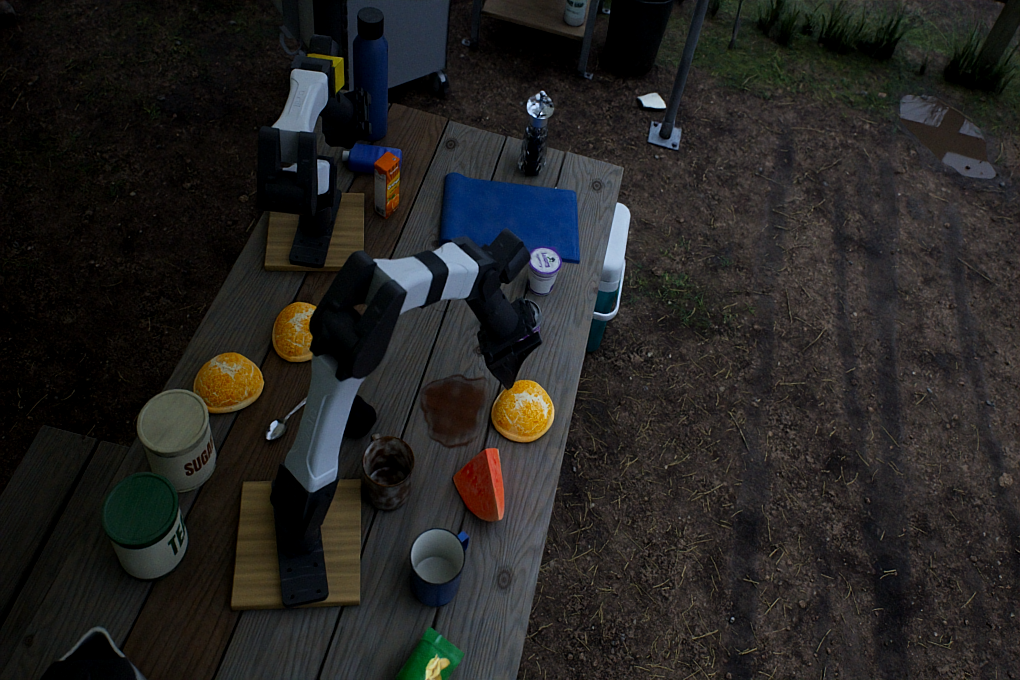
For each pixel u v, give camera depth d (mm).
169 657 1268
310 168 1419
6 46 3195
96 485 1740
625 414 2549
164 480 1309
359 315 1163
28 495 1711
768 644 2184
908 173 3377
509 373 1486
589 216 1924
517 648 1337
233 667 1270
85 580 1320
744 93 3565
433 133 2027
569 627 2149
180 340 2517
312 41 1643
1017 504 2523
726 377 2673
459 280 1272
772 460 2513
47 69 3147
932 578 2348
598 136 3291
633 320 2768
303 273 1730
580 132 3293
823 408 2648
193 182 2898
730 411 2600
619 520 2341
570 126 3307
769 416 2606
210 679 1258
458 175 1928
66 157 2896
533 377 1646
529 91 3404
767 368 2716
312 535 1340
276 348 1599
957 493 2520
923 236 3172
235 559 1352
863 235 3135
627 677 2091
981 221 3258
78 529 1682
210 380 1504
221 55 3314
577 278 1809
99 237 2709
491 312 1400
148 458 1386
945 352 2845
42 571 1626
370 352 1146
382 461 1476
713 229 3063
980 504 2508
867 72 3753
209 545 1375
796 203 3195
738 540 2349
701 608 2220
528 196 1930
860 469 2533
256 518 1396
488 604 1373
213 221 2806
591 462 2439
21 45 3209
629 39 3426
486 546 1431
